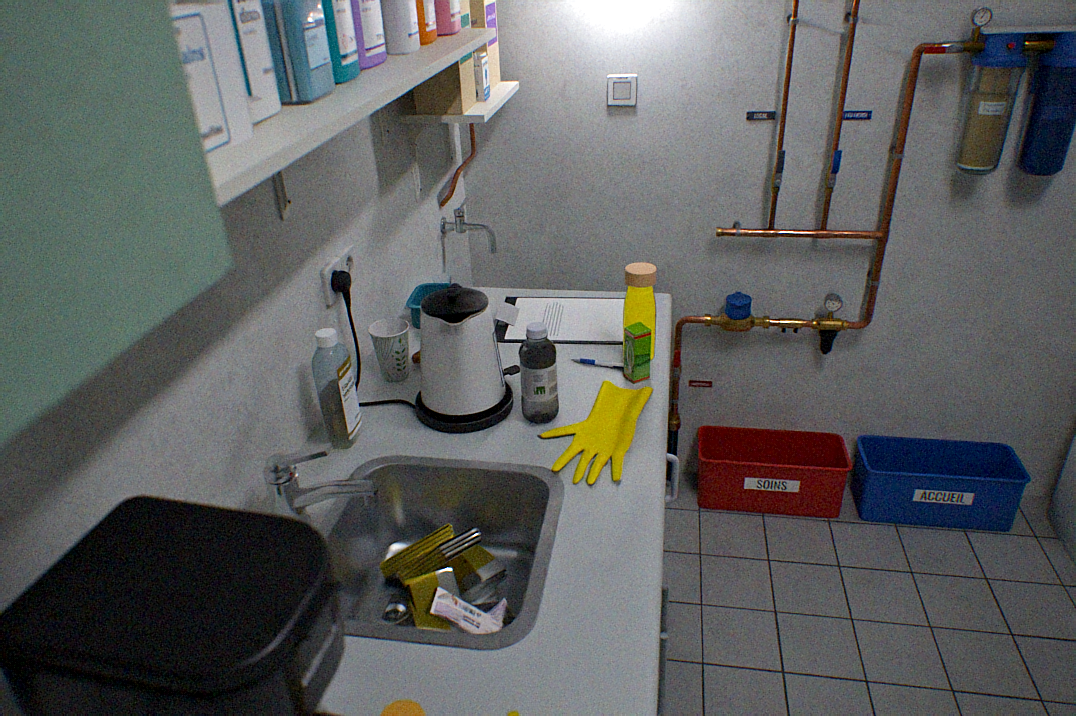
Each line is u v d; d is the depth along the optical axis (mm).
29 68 365
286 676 604
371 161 1609
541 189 2289
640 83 2099
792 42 1929
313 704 650
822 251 2239
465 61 1729
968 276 2203
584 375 1532
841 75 2007
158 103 457
